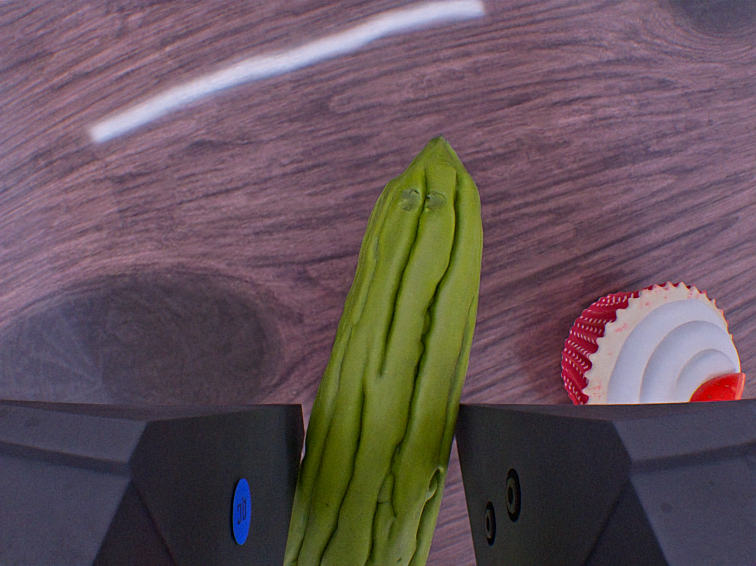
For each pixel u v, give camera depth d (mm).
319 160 180
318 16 175
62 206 176
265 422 85
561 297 190
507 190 185
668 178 189
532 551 58
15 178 173
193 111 176
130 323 181
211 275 182
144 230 179
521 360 191
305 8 175
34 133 172
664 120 187
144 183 177
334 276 184
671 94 186
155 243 179
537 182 186
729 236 193
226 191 179
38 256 177
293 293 184
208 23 173
